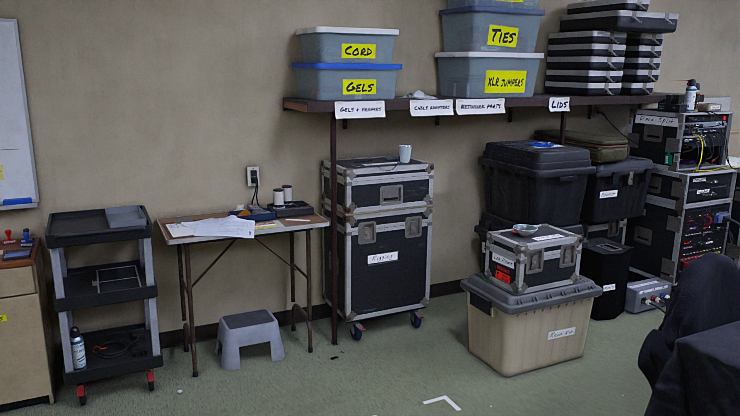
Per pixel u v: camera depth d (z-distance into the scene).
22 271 2.657
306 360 3.315
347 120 3.644
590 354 3.412
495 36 3.485
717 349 1.905
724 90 5.174
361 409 2.847
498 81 3.560
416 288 3.648
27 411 2.798
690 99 3.959
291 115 3.478
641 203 4.068
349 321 3.481
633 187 3.978
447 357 3.364
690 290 2.188
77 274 3.079
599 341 3.575
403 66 3.733
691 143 4.038
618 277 3.814
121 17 2.972
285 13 3.332
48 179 2.986
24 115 2.867
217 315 3.546
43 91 2.891
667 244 4.088
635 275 4.650
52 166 2.981
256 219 3.188
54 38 2.863
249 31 3.266
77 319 3.195
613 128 4.671
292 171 3.557
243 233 2.985
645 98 4.134
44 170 2.969
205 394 2.962
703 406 1.922
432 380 3.116
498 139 4.191
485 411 2.839
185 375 3.141
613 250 3.823
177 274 3.384
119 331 3.258
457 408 2.860
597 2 3.878
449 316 3.916
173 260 3.357
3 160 2.869
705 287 2.197
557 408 2.868
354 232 3.366
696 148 4.407
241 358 3.330
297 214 3.317
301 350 3.431
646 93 4.108
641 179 3.965
